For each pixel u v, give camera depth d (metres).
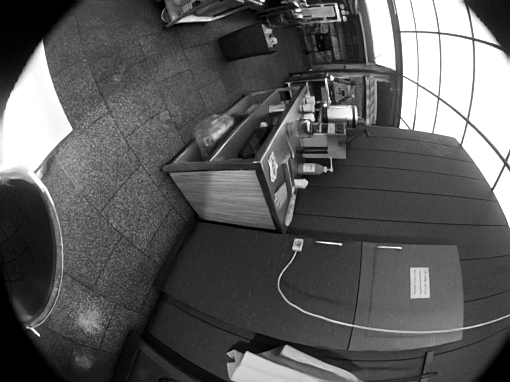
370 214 1.167
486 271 0.529
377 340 0.550
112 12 0.347
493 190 0.830
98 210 0.694
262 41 1.304
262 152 0.826
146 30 0.661
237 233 1.167
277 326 0.725
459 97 1.151
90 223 0.645
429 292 0.595
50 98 0.072
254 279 0.923
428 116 2.145
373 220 1.128
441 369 0.321
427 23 0.994
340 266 0.859
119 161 0.800
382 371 0.494
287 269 0.923
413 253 0.769
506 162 0.561
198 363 0.715
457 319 0.417
